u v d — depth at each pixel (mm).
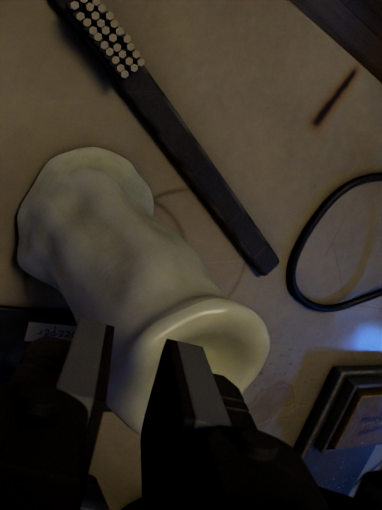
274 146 260
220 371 154
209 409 76
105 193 190
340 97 265
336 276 318
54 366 86
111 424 289
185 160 235
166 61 219
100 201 186
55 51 199
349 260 317
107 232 173
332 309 321
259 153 258
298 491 57
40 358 87
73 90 208
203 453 64
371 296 326
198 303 134
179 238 180
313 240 297
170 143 228
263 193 269
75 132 216
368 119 279
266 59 239
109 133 222
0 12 184
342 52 255
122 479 312
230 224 260
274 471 60
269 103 249
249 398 329
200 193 247
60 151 216
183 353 97
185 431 71
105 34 188
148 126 225
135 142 229
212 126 241
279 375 333
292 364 334
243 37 230
